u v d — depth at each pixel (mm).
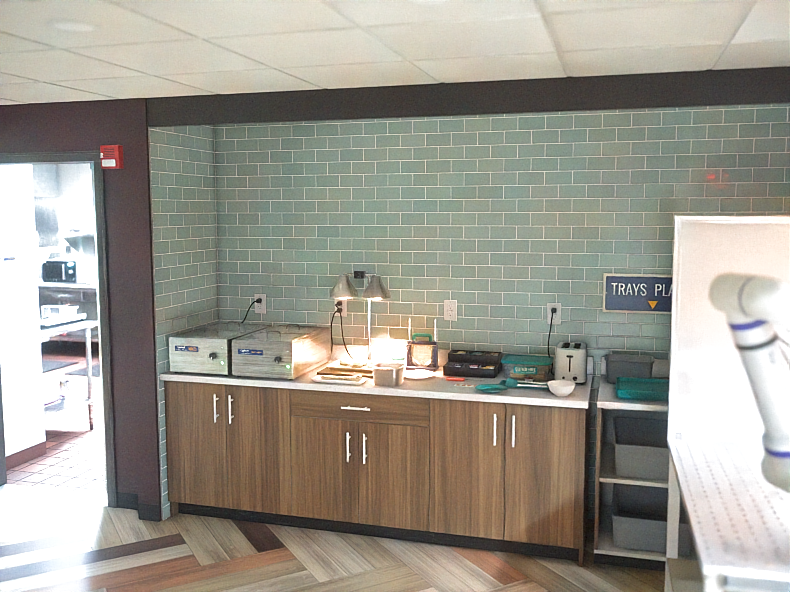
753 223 3289
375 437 4101
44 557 4002
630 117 4211
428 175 4555
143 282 4333
